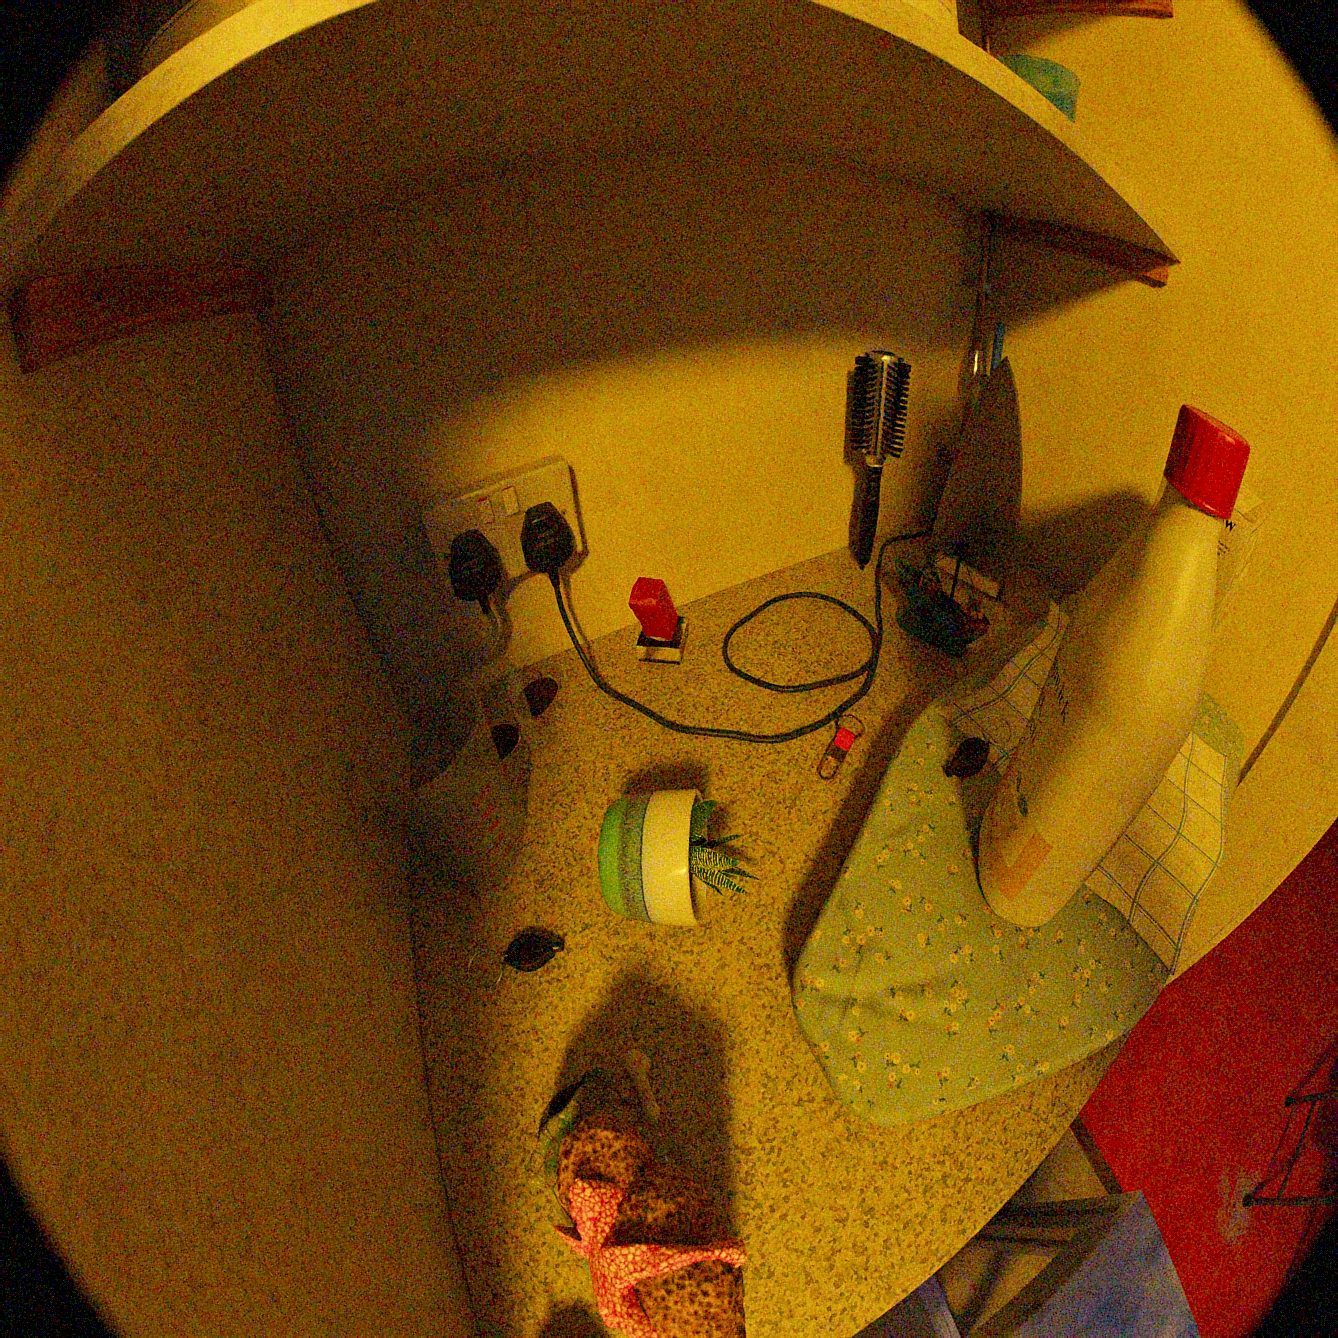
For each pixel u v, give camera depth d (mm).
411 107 119
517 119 175
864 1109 193
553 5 81
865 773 399
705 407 468
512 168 266
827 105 189
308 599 297
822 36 109
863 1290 151
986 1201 167
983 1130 198
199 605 161
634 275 368
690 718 462
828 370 498
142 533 118
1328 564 160
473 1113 237
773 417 505
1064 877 197
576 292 357
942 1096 186
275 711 223
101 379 81
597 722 468
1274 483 210
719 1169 214
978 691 376
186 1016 90
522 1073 257
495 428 392
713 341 432
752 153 319
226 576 190
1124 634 141
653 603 473
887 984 235
